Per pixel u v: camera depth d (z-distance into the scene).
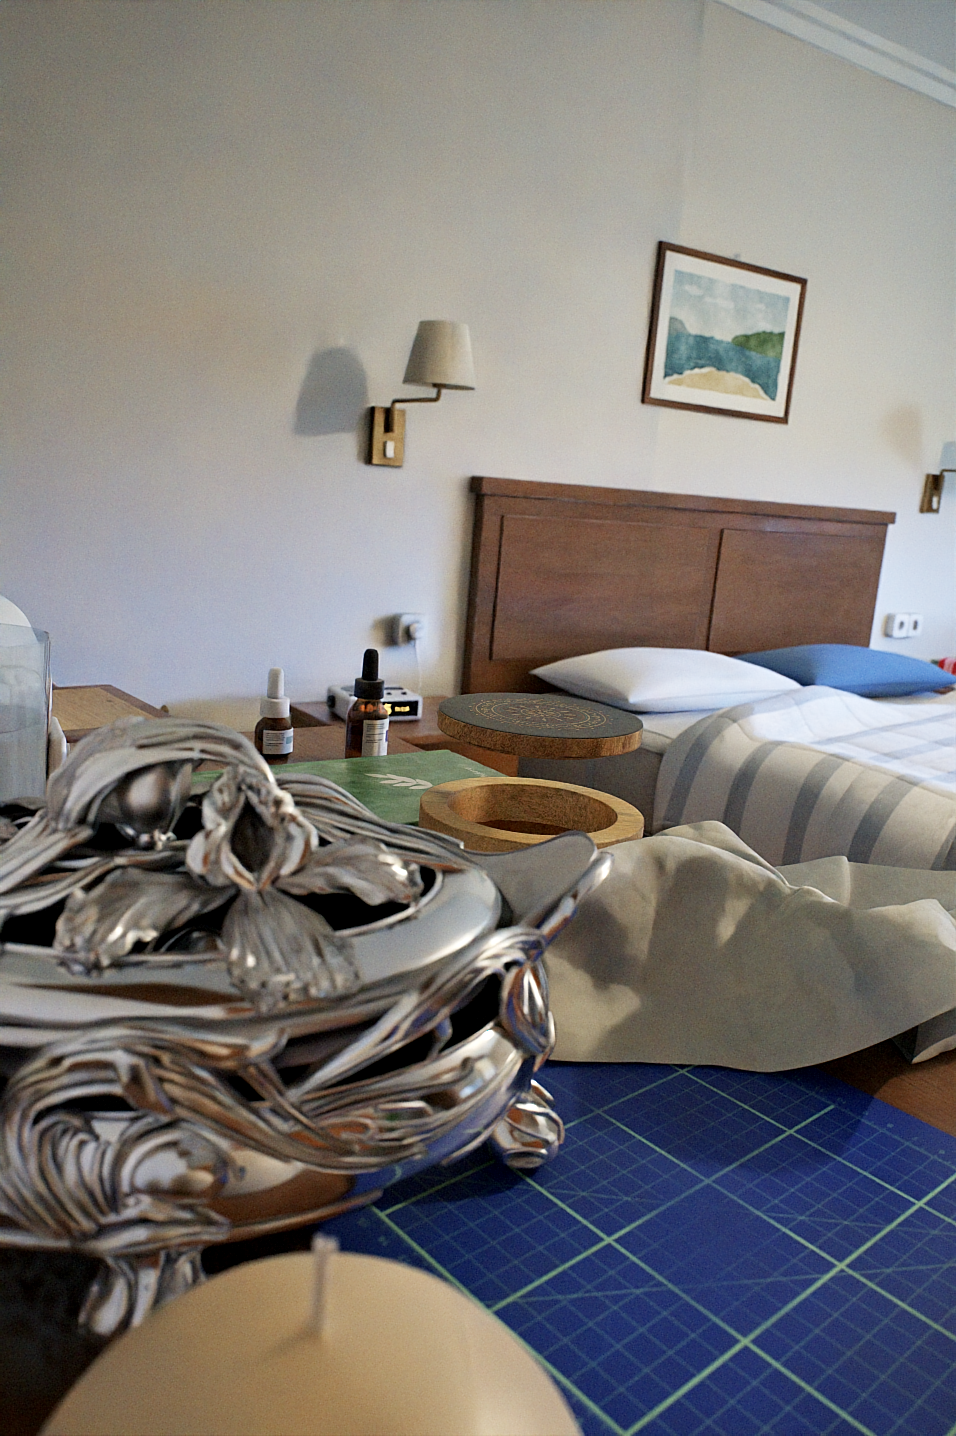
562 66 2.751
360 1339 0.165
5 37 2.070
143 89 2.223
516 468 2.937
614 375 3.055
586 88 2.804
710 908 0.478
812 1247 0.338
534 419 2.936
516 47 2.669
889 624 3.985
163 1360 0.165
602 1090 0.418
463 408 2.805
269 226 2.426
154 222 2.290
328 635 2.729
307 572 2.660
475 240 2.720
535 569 2.974
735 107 3.089
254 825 0.301
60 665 2.378
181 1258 0.283
